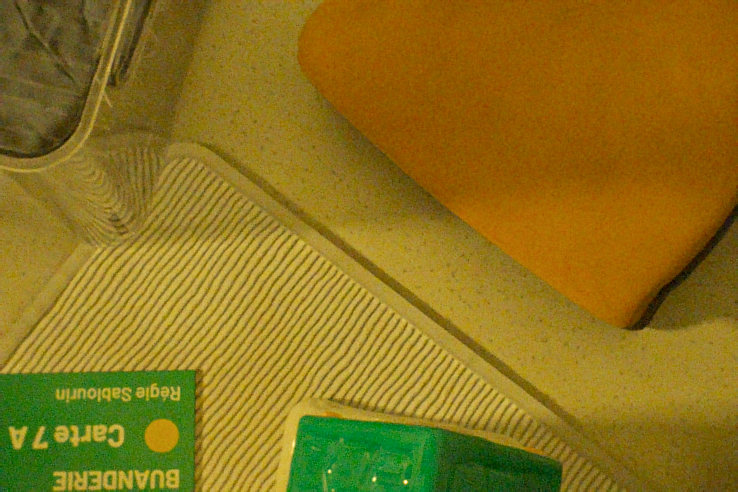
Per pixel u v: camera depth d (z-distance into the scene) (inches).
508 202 19.73
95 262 20.59
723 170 19.73
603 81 20.30
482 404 20.18
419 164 19.85
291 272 20.60
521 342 20.55
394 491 15.37
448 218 20.99
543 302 20.70
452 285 20.74
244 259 20.64
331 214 20.97
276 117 21.33
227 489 19.83
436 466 15.02
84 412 19.98
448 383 20.25
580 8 20.58
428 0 20.28
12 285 20.63
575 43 20.45
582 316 20.66
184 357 20.27
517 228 19.59
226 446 19.97
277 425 20.06
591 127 20.07
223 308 20.46
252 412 20.10
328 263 20.65
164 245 20.67
